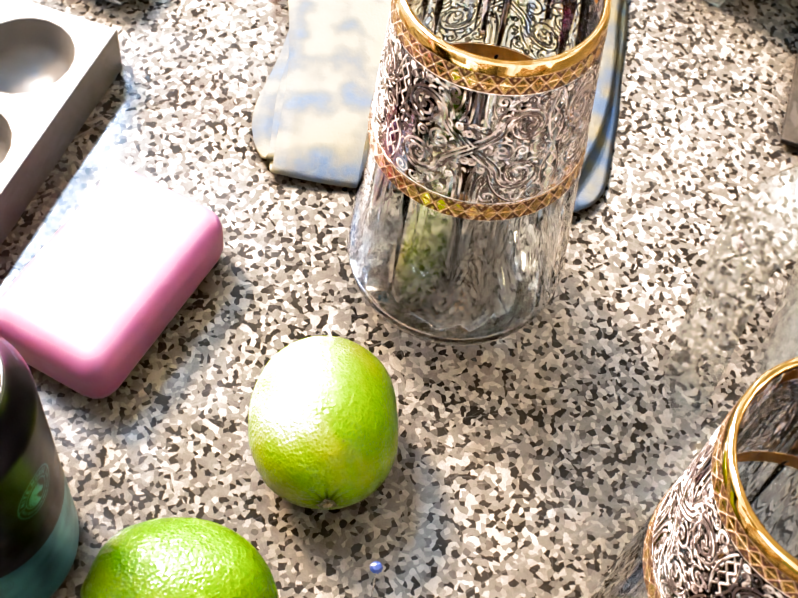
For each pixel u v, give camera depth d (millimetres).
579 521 426
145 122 506
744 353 468
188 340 453
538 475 434
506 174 368
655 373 460
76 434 429
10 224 471
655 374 460
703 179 512
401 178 383
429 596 408
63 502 373
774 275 489
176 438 432
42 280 431
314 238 481
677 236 495
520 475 434
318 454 386
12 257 466
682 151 520
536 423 445
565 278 480
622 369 460
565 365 459
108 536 410
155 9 541
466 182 371
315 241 481
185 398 440
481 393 450
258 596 362
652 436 446
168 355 449
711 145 523
